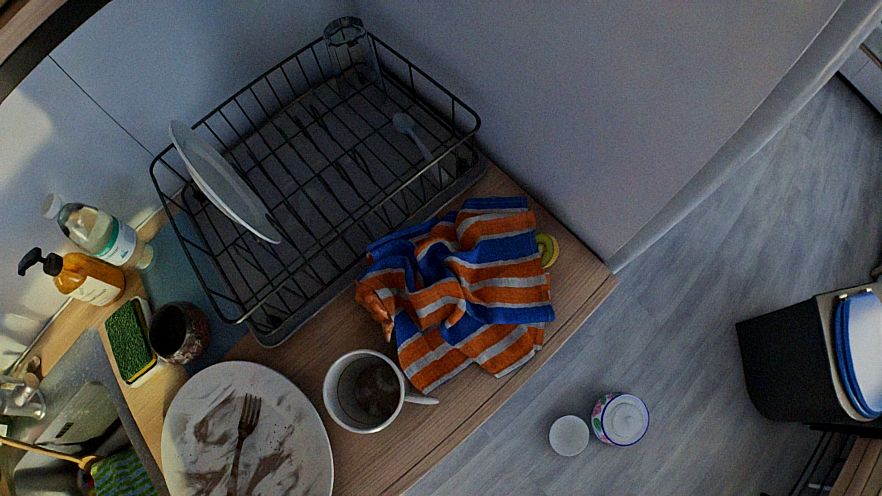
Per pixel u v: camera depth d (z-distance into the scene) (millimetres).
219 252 515
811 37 143
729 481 1112
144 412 426
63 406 417
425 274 466
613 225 433
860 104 1862
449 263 460
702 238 1495
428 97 589
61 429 429
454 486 1173
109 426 536
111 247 419
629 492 1135
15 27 119
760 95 194
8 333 399
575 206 473
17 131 282
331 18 550
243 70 505
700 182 318
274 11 469
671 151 291
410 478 405
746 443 1162
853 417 763
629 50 257
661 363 1308
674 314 1377
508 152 515
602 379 1298
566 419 1223
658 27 224
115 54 338
